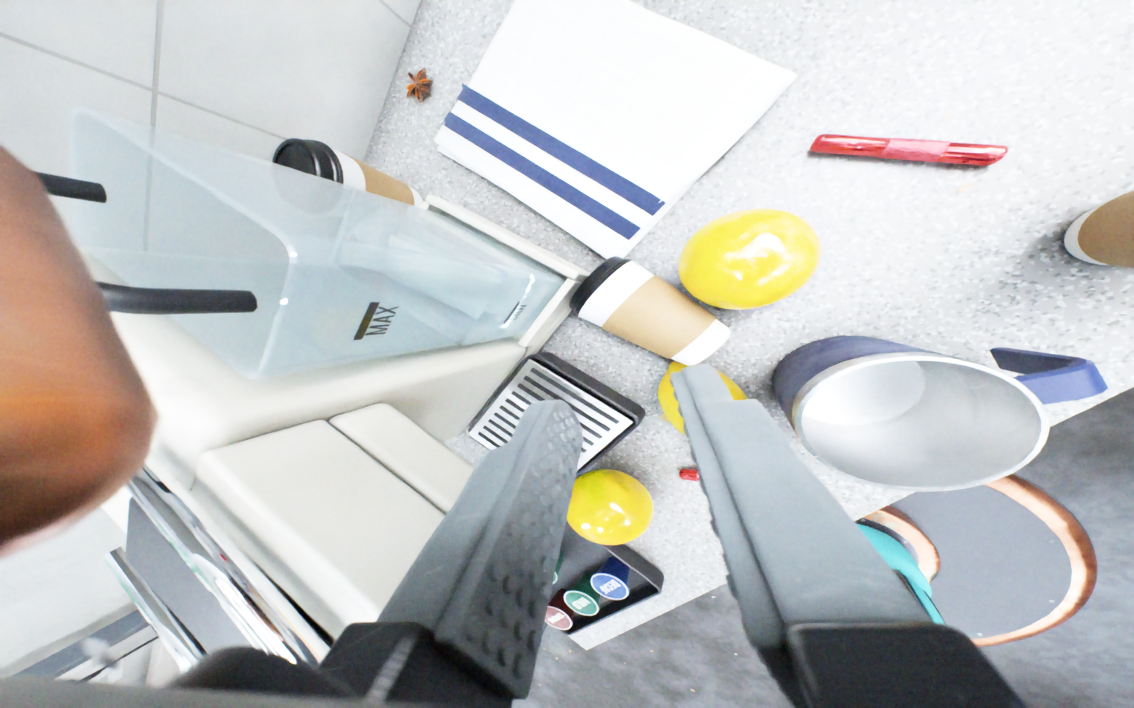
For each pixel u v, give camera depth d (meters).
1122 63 0.172
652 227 0.273
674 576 0.346
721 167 0.246
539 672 1.885
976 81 0.191
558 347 0.332
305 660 0.092
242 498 0.113
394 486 0.139
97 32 0.204
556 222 0.287
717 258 0.194
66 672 0.618
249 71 0.258
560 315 0.295
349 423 0.158
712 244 0.196
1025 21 0.180
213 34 0.234
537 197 0.288
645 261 0.282
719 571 0.326
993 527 0.610
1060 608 0.603
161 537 0.118
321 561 0.106
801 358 0.224
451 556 0.054
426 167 0.338
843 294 0.237
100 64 0.212
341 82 0.302
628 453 0.332
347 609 0.104
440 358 0.218
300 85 0.284
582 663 1.736
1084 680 0.969
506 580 0.053
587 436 0.301
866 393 0.242
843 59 0.209
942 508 0.631
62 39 0.198
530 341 0.289
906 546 0.625
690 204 0.259
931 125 0.202
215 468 0.117
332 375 0.161
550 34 0.255
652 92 0.239
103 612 0.661
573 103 0.260
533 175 0.284
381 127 0.347
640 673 1.603
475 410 0.329
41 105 0.209
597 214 0.271
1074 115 0.181
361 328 0.145
